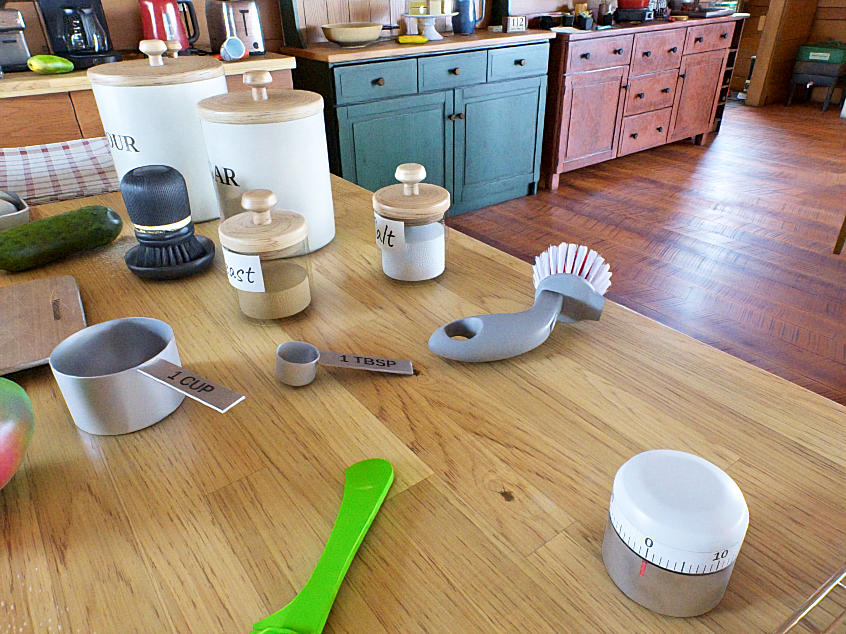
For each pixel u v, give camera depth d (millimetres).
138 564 333
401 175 582
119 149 738
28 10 2251
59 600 315
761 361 2095
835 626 278
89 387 401
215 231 760
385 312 572
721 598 304
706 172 3997
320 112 653
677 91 4078
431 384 471
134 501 373
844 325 2292
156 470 395
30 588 321
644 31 3611
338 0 2912
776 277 2649
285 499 371
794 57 5787
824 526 348
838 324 2299
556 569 325
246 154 619
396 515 359
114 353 474
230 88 2270
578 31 3348
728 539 275
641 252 2908
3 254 641
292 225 533
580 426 425
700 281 2630
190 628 300
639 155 4389
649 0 3752
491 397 456
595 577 320
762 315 2368
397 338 531
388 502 368
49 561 336
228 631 298
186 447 414
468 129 3137
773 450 402
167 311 582
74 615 308
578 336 529
